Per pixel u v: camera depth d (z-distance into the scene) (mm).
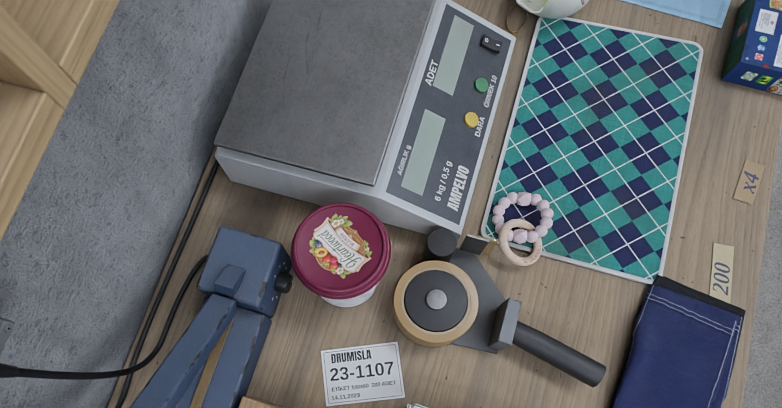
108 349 597
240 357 569
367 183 551
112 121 489
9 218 183
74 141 448
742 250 597
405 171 579
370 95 578
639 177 626
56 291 481
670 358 561
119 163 517
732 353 562
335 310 624
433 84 603
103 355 590
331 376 603
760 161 622
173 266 652
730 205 612
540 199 611
